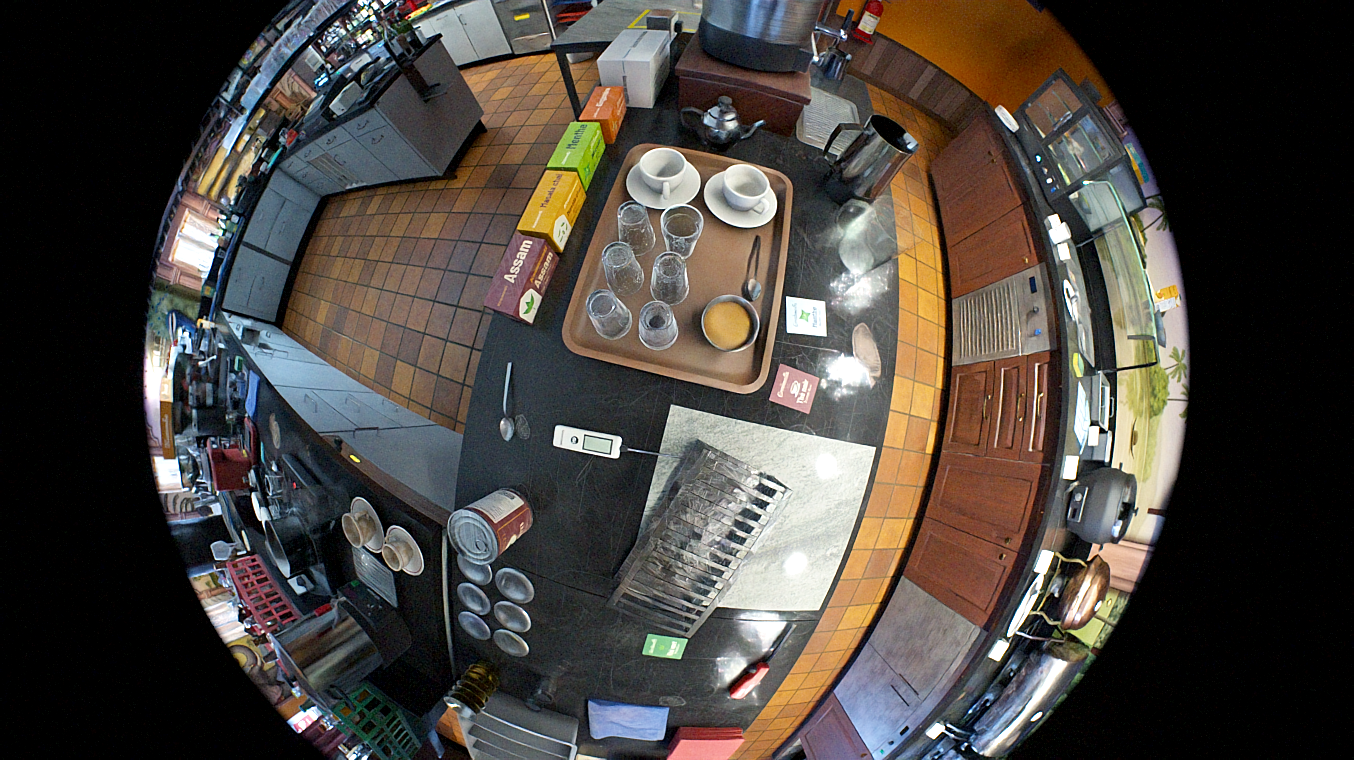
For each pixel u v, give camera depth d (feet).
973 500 2.908
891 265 1.690
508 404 1.596
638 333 1.625
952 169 4.003
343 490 1.442
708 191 1.668
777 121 1.699
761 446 1.554
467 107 4.298
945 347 4.596
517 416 1.588
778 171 1.774
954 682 1.287
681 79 1.524
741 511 1.483
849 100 1.920
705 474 1.506
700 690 1.334
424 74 2.768
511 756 0.952
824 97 1.915
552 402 1.597
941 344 4.604
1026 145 1.943
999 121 2.142
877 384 1.595
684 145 1.802
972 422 3.430
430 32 3.750
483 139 5.277
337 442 1.793
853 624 3.925
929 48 3.210
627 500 1.531
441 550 1.520
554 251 1.704
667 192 1.535
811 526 1.491
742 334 1.518
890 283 1.674
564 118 5.279
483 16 3.810
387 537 1.253
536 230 1.461
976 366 3.561
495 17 3.962
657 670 1.369
